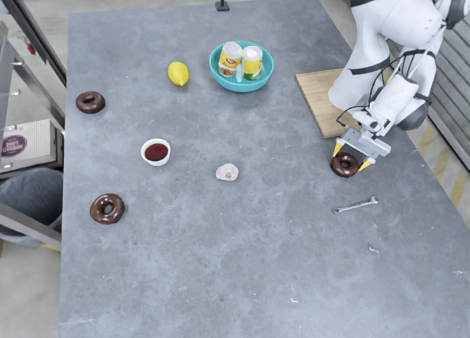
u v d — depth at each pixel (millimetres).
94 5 2437
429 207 882
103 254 730
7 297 1321
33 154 1223
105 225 767
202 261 743
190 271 728
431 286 763
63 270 703
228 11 1291
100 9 2418
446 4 887
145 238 759
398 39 762
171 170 867
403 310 727
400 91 782
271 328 681
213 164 890
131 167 860
